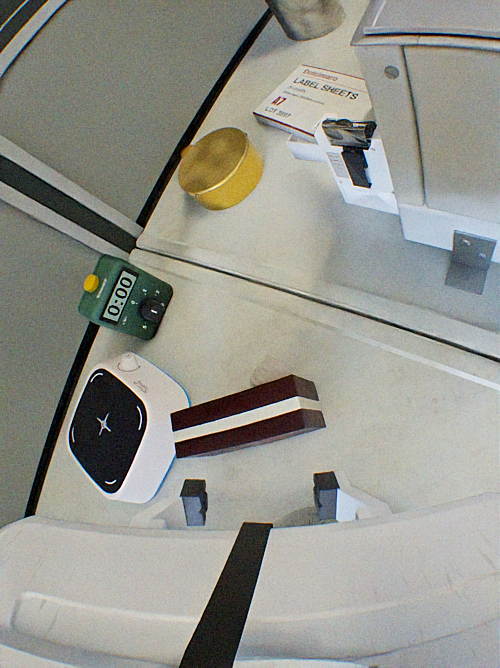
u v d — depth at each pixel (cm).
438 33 9.4
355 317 28.4
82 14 28.3
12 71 25.7
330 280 30.7
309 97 36.4
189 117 46.7
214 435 26.0
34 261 35.9
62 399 44.4
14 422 38.5
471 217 19.3
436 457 22.2
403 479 22.9
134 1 32.1
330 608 6.9
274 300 32.7
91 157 37.3
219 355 34.3
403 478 22.9
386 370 26.1
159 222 45.4
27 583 7.3
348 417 26.5
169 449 31.9
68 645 5.6
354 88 33.6
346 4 42.0
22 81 27.1
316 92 36.2
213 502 29.9
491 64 8.9
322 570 8.3
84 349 45.5
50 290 38.6
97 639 6.0
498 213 17.1
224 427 25.9
